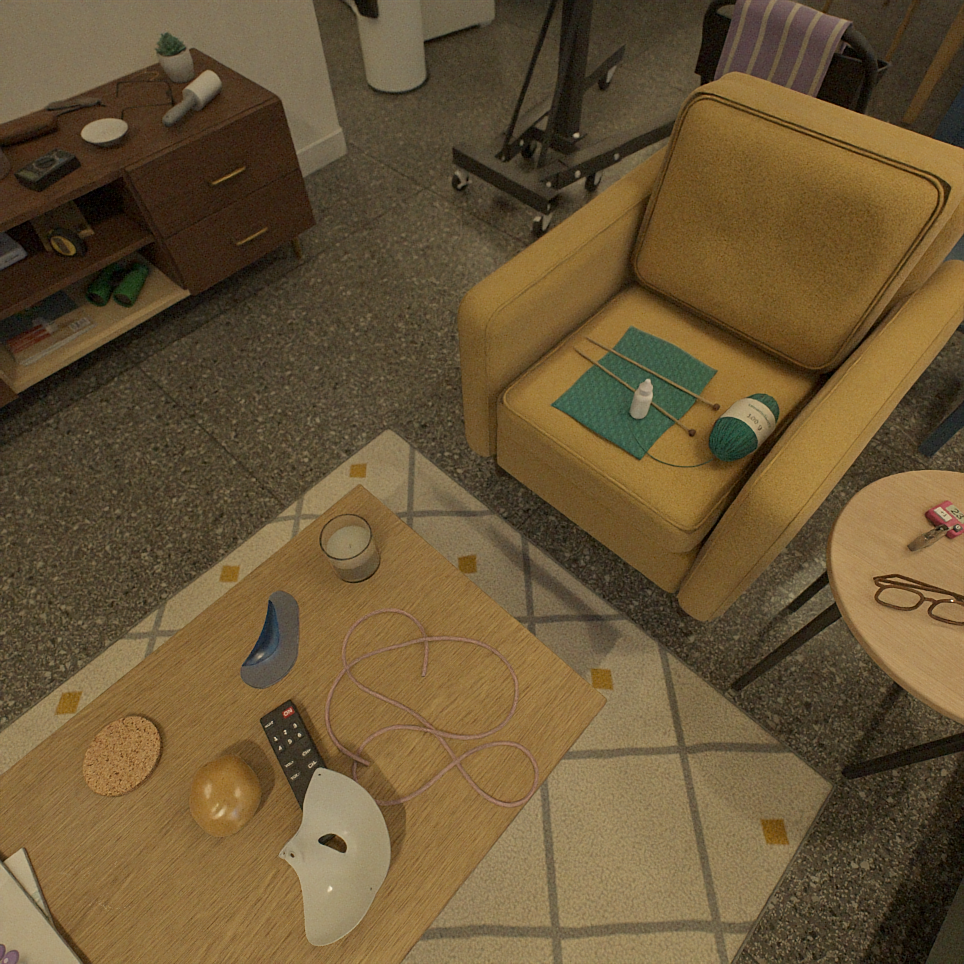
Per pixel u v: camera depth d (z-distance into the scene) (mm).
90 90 1692
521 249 2089
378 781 834
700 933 1082
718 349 1241
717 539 1015
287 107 2144
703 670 1326
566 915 1098
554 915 1098
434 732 856
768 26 1263
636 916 1095
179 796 830
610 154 2145
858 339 1098
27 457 1660
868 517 929
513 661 916
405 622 952
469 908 1105
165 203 1598
